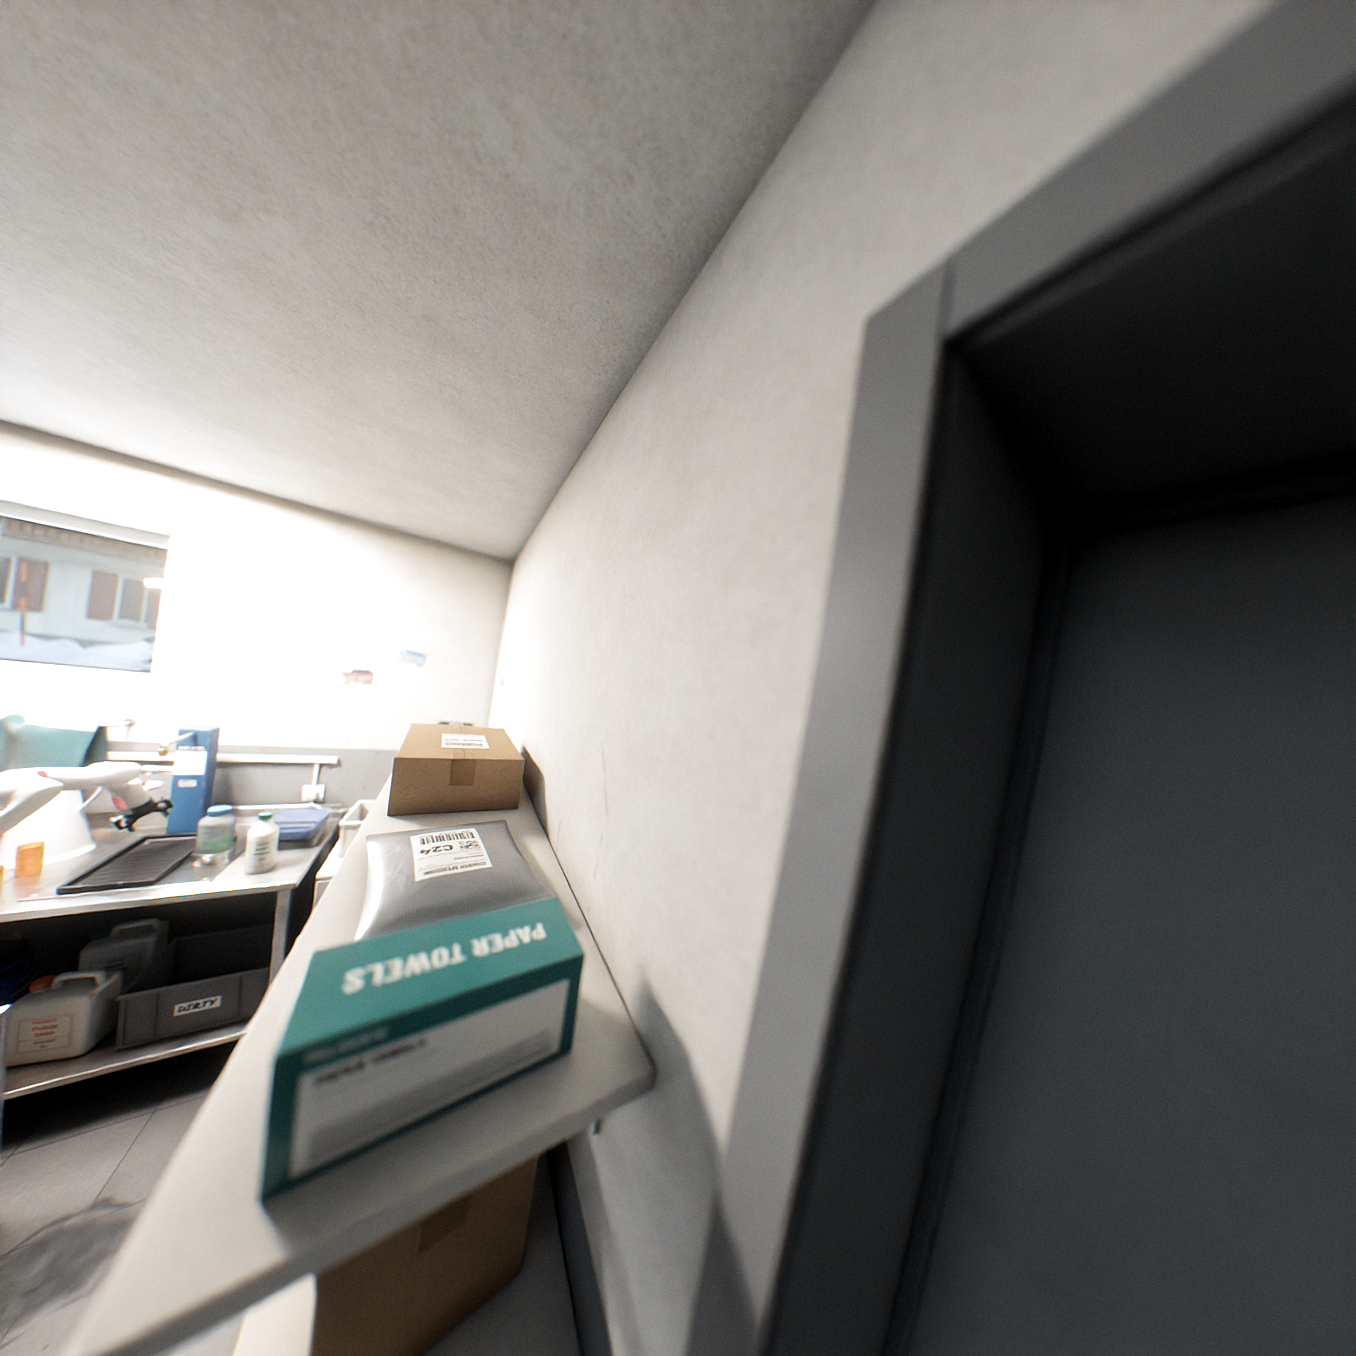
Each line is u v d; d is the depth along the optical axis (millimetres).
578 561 786
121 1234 911
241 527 1535
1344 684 188
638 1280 288
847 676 192
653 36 278
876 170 230
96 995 1131
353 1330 291
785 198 316
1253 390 159
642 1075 300
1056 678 294
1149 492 238
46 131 385
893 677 171
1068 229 131
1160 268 125
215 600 1515
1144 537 260
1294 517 207
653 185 375
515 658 1481
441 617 2001
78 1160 1021
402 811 677
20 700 1257
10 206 472
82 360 797
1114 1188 228
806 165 295
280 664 1653
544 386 705
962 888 252
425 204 420
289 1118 197
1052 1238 247
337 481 1322
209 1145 210
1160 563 252
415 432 929
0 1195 928
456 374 703
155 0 287
